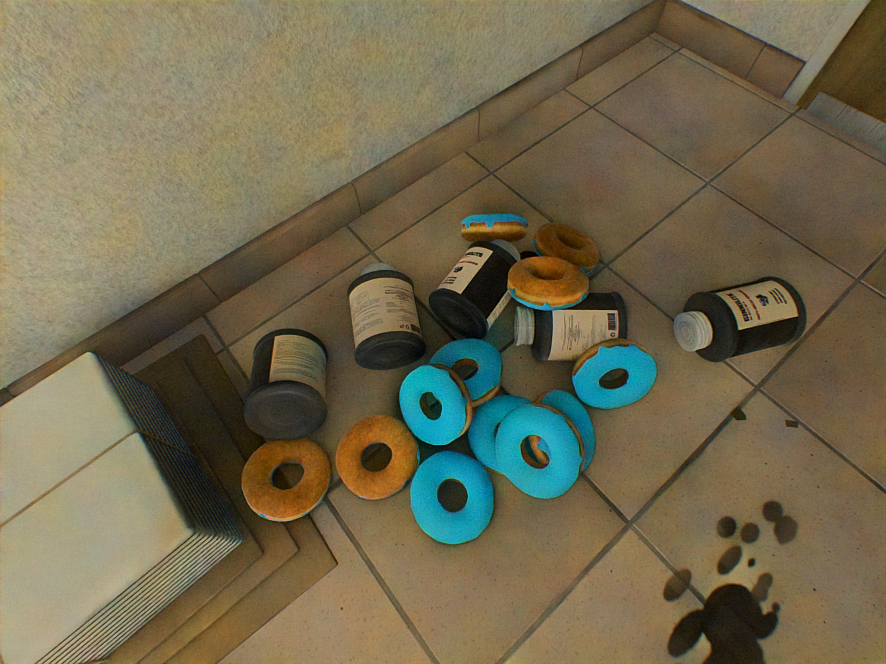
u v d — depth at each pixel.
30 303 0.510
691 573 0.502
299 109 0.564
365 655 0.476
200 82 0.471
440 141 0.755
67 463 0.436
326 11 0.505
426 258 0.709
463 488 0.550
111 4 0.385
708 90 0.872
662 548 0.515
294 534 0.525
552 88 0.859
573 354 0.571
